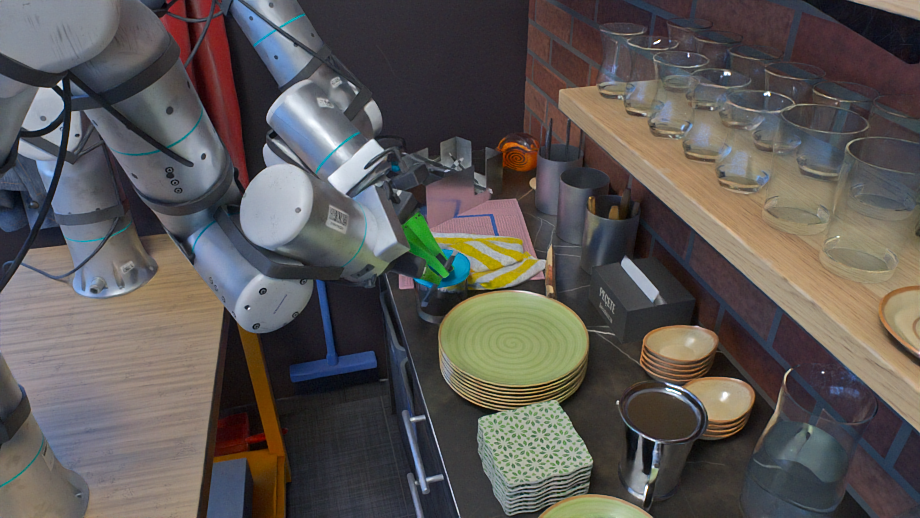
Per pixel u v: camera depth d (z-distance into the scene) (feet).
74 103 2.005
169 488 2.978
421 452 4.340
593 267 3.851
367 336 6.977
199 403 3.422
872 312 1.708
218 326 3.956
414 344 3.649
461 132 6.001
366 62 5.452
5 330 3.952
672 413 2.686
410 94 5.691
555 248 4.463
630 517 2.528
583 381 3.386
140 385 3.540
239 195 2.696
